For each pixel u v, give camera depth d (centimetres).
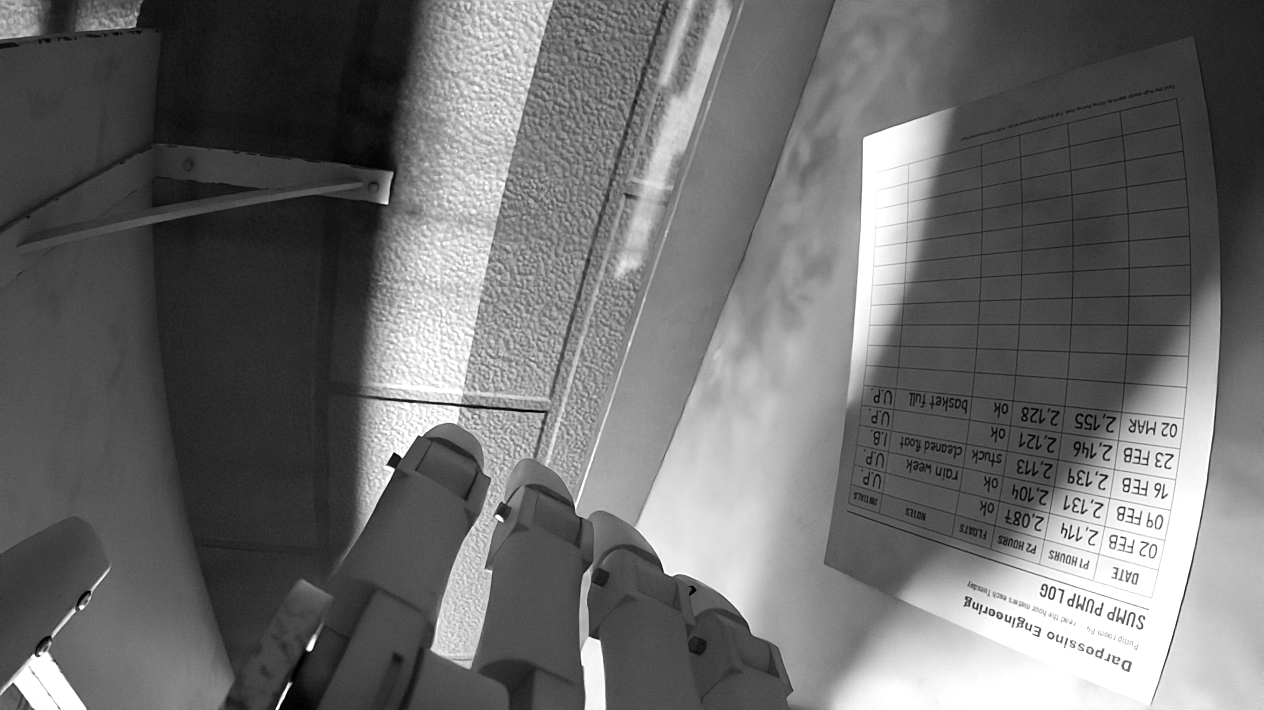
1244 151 14.2
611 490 57.3
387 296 42.2
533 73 37.1
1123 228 19.5
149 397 36.0
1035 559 22.1
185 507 45.1
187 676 41.7
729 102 40.3
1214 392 15.5
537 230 43.3
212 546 48.7
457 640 66.4
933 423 28.9
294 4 29.7
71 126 20.2
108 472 29.1
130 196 28.8
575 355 50.1
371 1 31.3
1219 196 15.4
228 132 32.3
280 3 29.3
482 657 6.3
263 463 46.0
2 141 15.0
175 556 41.8
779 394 41.8
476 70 35.8
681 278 47.1
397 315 43.3
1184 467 16.4
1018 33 24.1
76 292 23.8
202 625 48.2
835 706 31.9
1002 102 25.3
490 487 54.9
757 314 45.3
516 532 8.8
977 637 24.1
